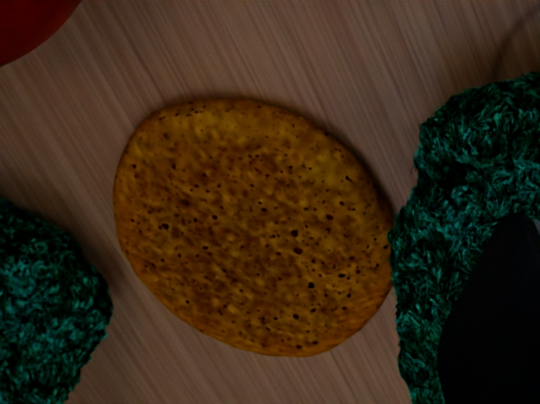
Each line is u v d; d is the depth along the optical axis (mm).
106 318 300
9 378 293
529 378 105
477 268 125
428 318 221
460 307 127
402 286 227
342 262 268
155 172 269
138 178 272
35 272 283
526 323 109
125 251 292
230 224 271
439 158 222
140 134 267
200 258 282
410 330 222
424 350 219
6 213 296
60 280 291
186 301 295
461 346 123
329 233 263
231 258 278
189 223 275
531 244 113
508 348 112
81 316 293
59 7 208
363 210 257
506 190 215
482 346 118
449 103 225
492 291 120
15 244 287
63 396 295
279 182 258
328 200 257
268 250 272
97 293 296
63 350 294
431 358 219
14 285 284
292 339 291
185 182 266
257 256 275
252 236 271
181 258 283
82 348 298
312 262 271
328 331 286
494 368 113
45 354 293
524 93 216
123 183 276
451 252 222
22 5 198
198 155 261
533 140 212
